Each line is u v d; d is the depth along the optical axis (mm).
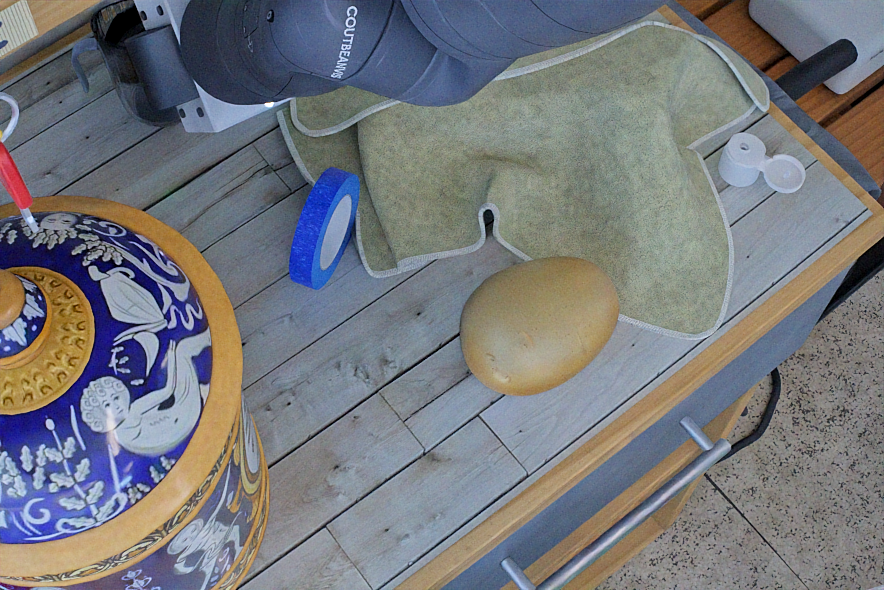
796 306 817
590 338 728
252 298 795
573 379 771
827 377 1648
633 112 777
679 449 1211
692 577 1524
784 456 1597
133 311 525
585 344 727
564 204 825
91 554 507
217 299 561
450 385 769
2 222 555
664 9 909
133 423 508
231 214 824
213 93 686
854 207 829
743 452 1600
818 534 1548
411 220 811
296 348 780
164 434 515
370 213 821
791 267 808
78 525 505
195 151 847
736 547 1541
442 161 836
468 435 754
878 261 1723
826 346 1669
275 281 801
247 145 849
